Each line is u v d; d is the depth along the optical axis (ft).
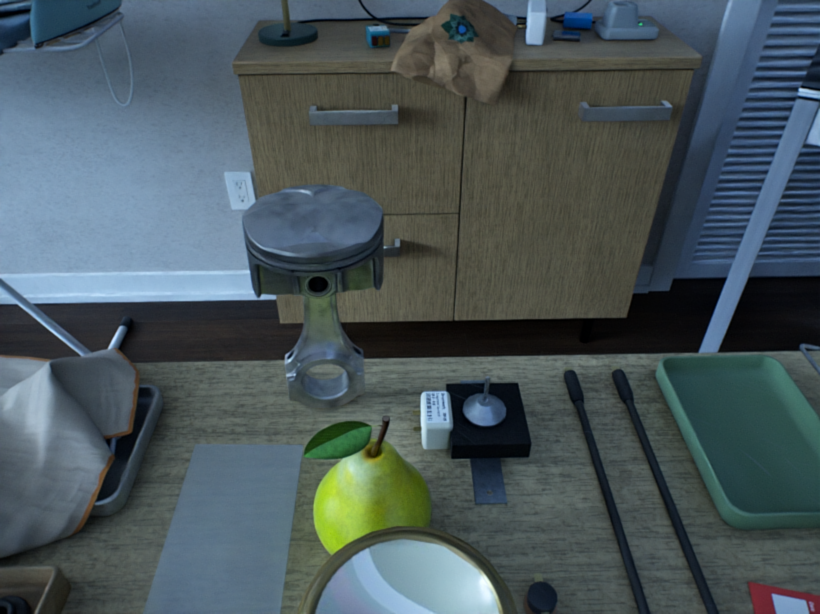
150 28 4.763
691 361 1.692
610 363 1.762
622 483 1.448
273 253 1.212
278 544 1.332
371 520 1.171
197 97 5.098
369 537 0.863
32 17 3.437
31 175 5.498
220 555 1.314
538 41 4.127
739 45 4.867
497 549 1.320
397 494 1.183
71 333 5.900
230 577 1.276
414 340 5.790
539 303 5.196
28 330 5.938
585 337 5.697
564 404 1.641
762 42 5.008
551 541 1.334
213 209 5.742
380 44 4.097
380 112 4.040
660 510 1.391
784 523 1.324
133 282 6.180
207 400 1.661
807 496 1.406
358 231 1.261
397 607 0.788
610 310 5.258
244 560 1.304
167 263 6.103
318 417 1.612
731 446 1.517
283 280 1.343
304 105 4.121
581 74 4.029
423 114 4.174
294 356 1.523
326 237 1.248
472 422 1.463
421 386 1.696
